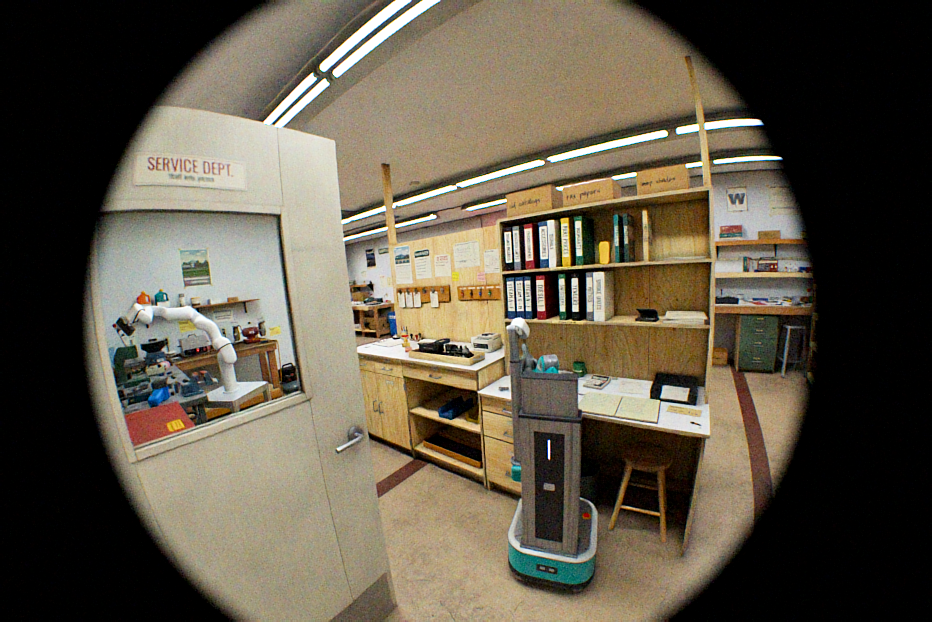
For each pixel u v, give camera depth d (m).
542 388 1.303
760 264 3.876
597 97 2.154
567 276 2.035
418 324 3.312
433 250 3.018
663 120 2.505
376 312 8.602
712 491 1.888
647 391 1.855
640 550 1.563
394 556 1.718
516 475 1.495
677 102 2.160
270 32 1.248
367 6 1.207
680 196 1.597
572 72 1.838
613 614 1.226
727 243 4.065
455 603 1.402
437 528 1.921
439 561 1.667
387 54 1.452
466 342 2.945
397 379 2.666
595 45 1.555
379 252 9.173
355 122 2.325
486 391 2.108
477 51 1.614
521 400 1.485
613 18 1.308
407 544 1.804
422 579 1.554
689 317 1.598
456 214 6.542
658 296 1.913
